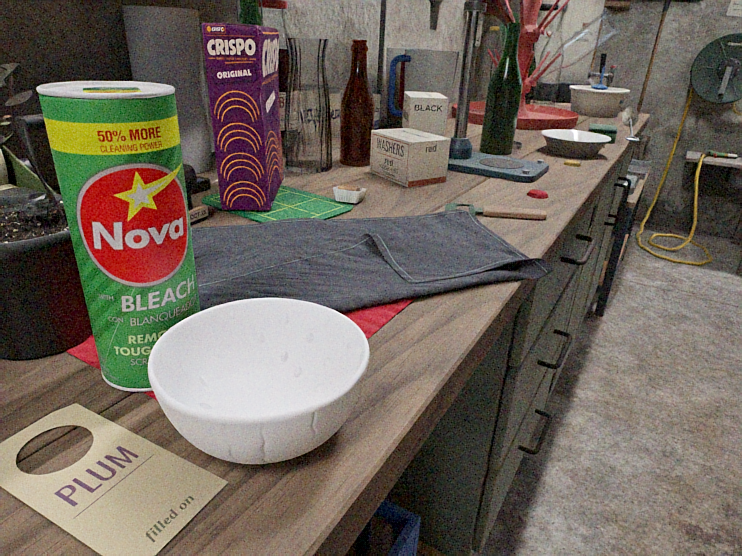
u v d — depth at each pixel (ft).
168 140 0.902
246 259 1.674
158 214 0.921
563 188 2.708
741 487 4.503
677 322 7.185
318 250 1.766
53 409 1.000
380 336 1.294
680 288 8.216
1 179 1.765
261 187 2.063
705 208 10.535
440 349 1.252
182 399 0.943
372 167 2.812
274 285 1.498
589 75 6.848
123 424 0.971
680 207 10.761
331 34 3.925
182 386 0.963
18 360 1.139
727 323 7.221
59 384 1.070
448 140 2.612
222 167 2.023
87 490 0.825
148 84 0.981
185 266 1.012
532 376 3.197
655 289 8.141
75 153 0.836
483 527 3.127
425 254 1.725
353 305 1.378
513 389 2.667
